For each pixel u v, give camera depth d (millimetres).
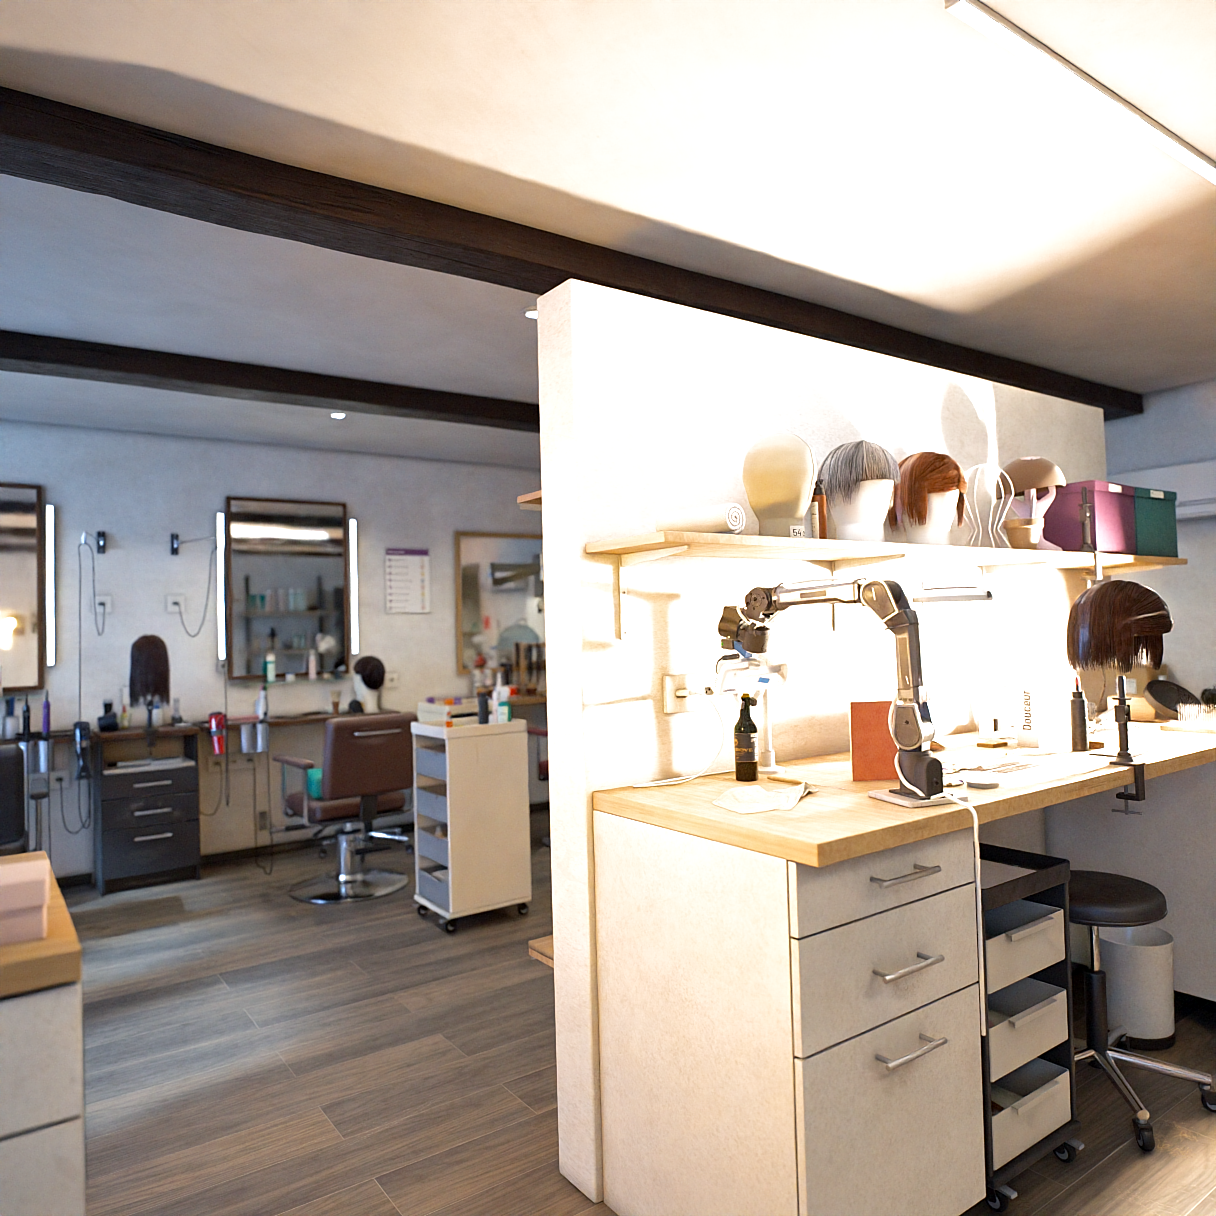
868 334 3390
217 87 1845
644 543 1832
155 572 4907
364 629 5582
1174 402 4543
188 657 4986
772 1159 1546
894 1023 1636
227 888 4518
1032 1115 1966
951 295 3165
